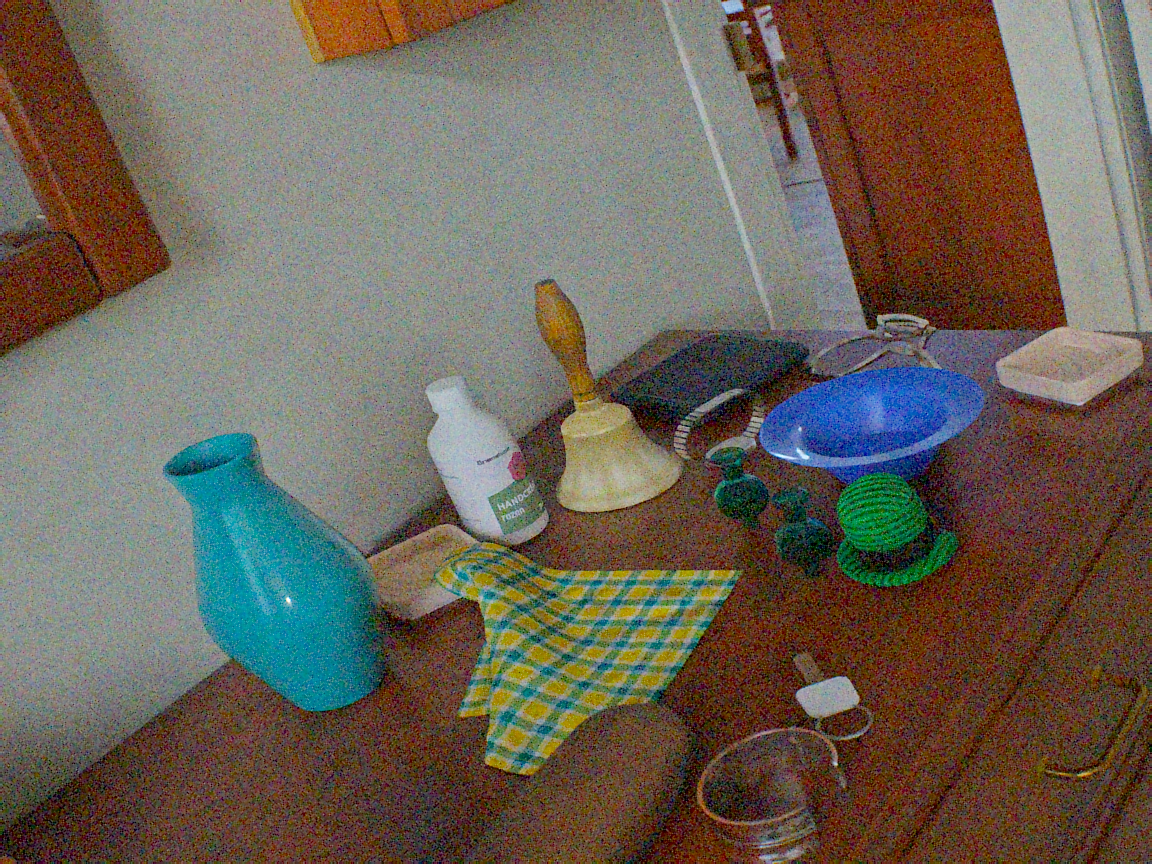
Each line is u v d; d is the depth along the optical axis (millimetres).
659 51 1137
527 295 1029
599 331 1095
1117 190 2076
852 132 2520
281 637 689
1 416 715
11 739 724
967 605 670
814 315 1336
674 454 901
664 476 874
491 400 1006
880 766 579
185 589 812
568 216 1060
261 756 713
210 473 667
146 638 792
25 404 726
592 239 1083
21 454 725
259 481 689
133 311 775
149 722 774
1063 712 766
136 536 784
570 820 544
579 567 812
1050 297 2494
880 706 617
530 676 693
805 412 842
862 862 543
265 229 844
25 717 731
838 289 3301
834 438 840
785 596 724
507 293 1013
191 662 817
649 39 1126
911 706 611
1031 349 873
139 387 782
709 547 793
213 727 752
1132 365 828
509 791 633
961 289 2592
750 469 867
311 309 876
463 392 822
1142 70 1960
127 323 773
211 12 800
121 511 776
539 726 665
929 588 693
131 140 766
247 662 706
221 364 825
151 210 780
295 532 694
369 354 915
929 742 587
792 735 580
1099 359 853
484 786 642
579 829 539
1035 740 735
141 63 766
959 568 702
